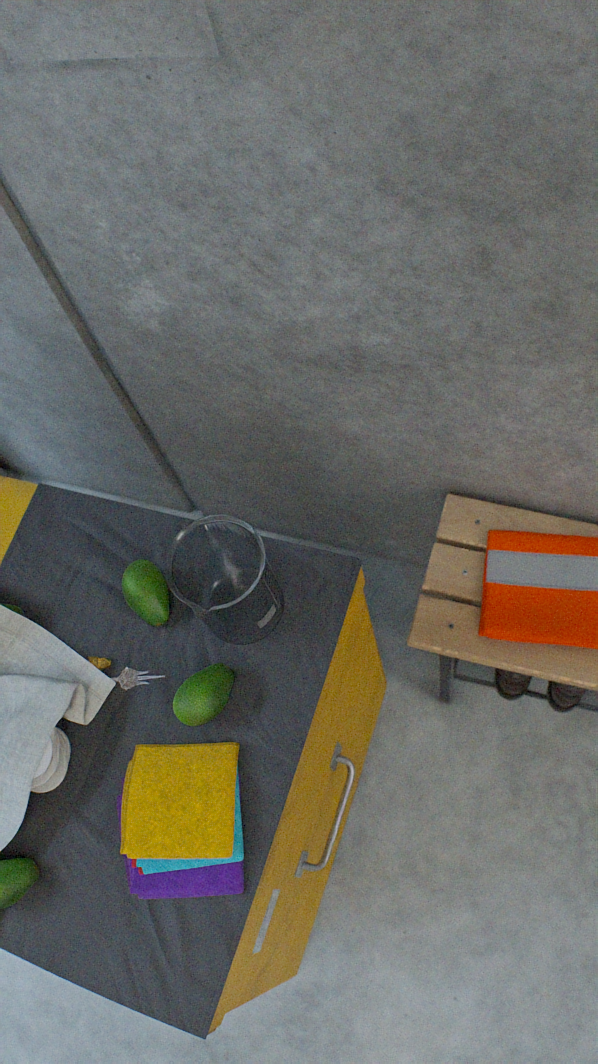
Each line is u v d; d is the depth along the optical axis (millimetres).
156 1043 1535
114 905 873
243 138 914
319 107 839
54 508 1133
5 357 1630
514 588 1419
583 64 686
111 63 855
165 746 948
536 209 875
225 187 1000
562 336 1056
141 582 992
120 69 861
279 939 1106
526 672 1371
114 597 1054
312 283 1127
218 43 794
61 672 1007
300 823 1055
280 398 1445
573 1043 1414
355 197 950
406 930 1580
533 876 1589
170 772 916
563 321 1029
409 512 1700
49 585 1078
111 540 1094
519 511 1497
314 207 987
